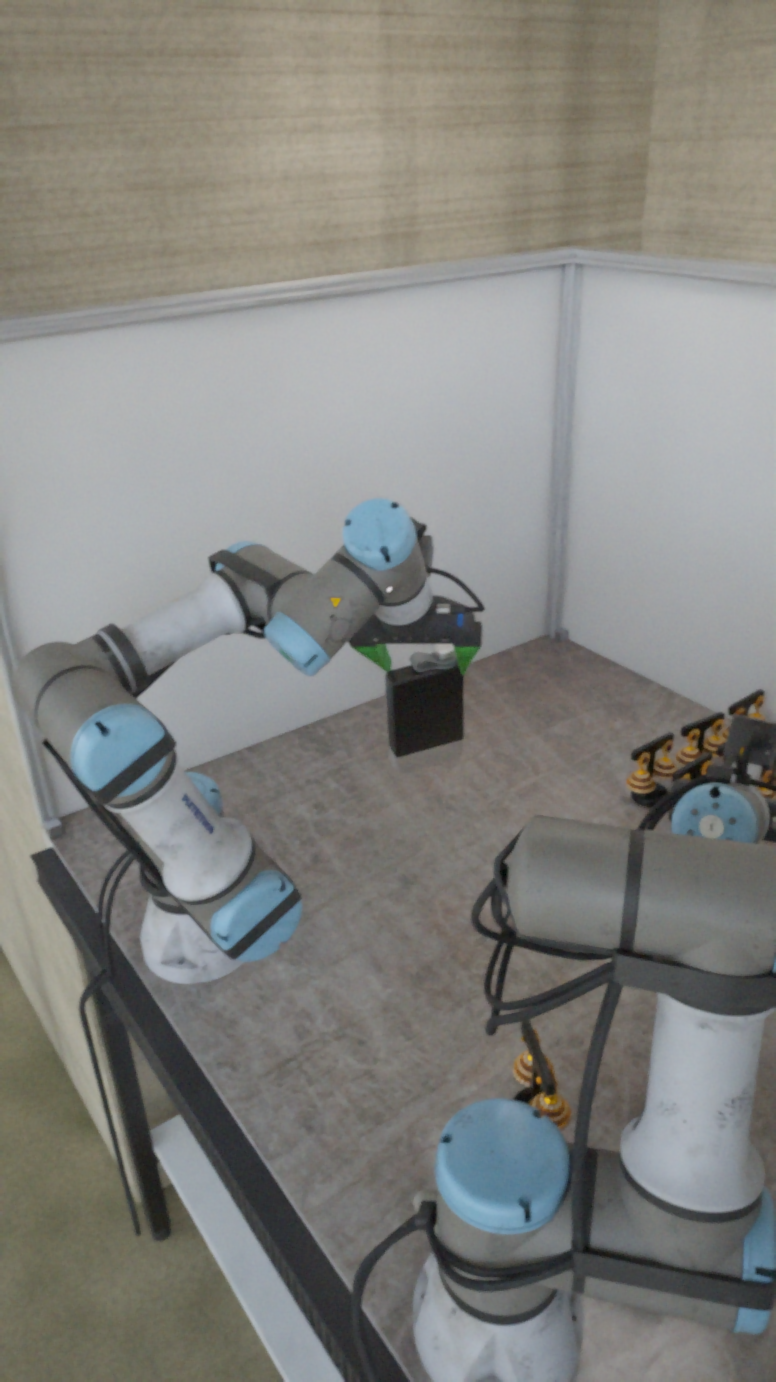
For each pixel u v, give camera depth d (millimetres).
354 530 876
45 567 1216
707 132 1481
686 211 1550
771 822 906
